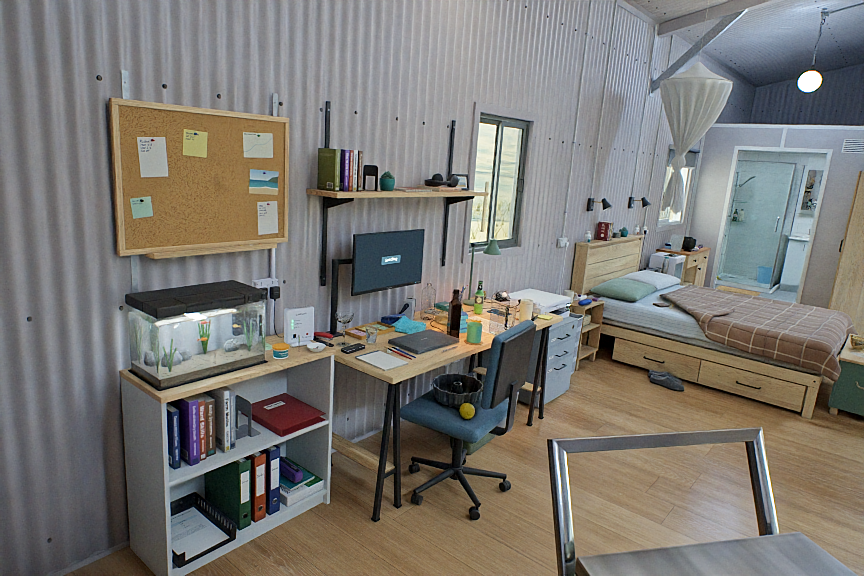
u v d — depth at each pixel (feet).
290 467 8.955
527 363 9.321
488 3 11.802
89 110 6.584
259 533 8.300
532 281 15.493
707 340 14.942
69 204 6.616
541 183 14.898
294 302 9.382
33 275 6.447
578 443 4.203
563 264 16.751
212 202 7.831
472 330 9.824
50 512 7.100
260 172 8.308
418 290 11.803
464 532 8.696
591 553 8.420
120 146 6.796
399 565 7.904
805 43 22.926
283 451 9.664
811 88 19.358
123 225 6.976
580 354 16.107
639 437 4.330
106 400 7.371
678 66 18.574
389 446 11.097
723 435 4.505
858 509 10.044
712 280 24.957
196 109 7.392
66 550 7.306
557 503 4.074
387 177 9.744
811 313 16.410
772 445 12.242
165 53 7.071
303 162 8.982
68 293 6.744
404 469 10.322
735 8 17.257
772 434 12.771
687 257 22.103
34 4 5.992
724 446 12.046
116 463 7.599
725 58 23.917
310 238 9.416
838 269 19.343
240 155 8.017
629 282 17.286
